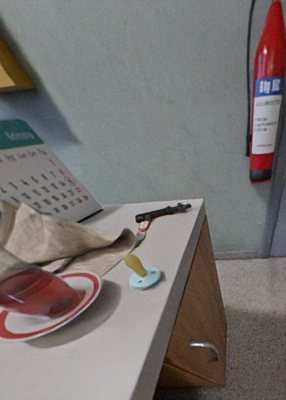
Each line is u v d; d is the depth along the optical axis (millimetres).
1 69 559
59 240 182
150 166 873
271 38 501
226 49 576
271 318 1022
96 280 156
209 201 1031
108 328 137
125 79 631
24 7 514
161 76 625
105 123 734
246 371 823
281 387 766
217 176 913
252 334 958
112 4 510
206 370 330
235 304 1116
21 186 225
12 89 634
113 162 858
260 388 769
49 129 751
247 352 888
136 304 153
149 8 515
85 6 513
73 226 183
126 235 232
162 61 597
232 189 971
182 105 688
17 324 129
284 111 696
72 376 112
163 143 793
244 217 1124
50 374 114
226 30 546
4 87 599
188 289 222
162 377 322
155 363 131
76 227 185
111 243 213
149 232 250
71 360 120
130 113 708
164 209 280
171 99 674
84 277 162
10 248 187
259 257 1442
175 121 729
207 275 363
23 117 719
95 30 546
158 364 136
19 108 696
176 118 721
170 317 162
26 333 121
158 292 161
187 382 462
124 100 677
